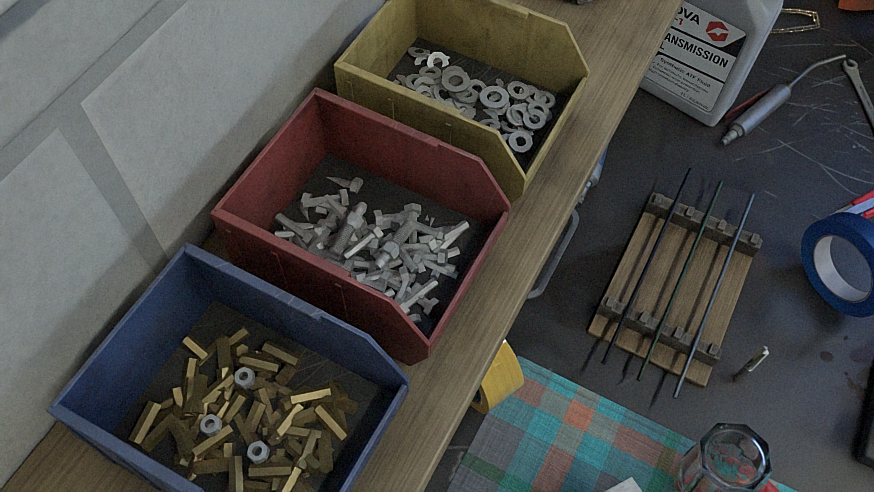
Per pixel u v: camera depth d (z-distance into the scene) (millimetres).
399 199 489
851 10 1151
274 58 477
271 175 448
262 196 449
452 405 434
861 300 837
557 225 499
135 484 407
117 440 344
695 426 811
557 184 516
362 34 481
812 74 1081
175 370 426
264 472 391
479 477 776
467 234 477
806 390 835
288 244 399
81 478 408
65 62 325
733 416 818
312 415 408
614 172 983
